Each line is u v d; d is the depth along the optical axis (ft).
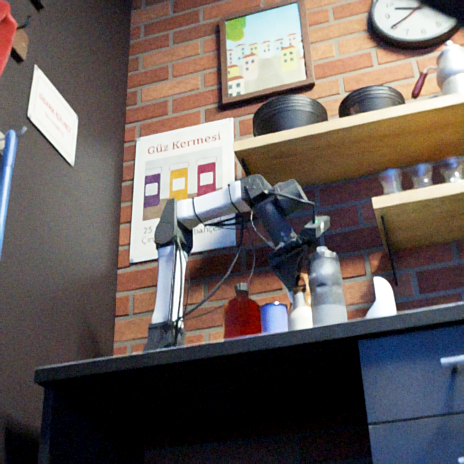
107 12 7.862
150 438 5.981
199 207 5.801
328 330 4.227
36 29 6.157
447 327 4.087
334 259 5.017
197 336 6.296
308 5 7.784
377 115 5.885
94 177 6.774
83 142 6.676
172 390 4.926
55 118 6.168
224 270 6.525
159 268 5.718
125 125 7.766
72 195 6.266
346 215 6.418
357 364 4.615
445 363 3.856
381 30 7.136
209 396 5.081
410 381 4.007
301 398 5.219
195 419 5.594
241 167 7.028
